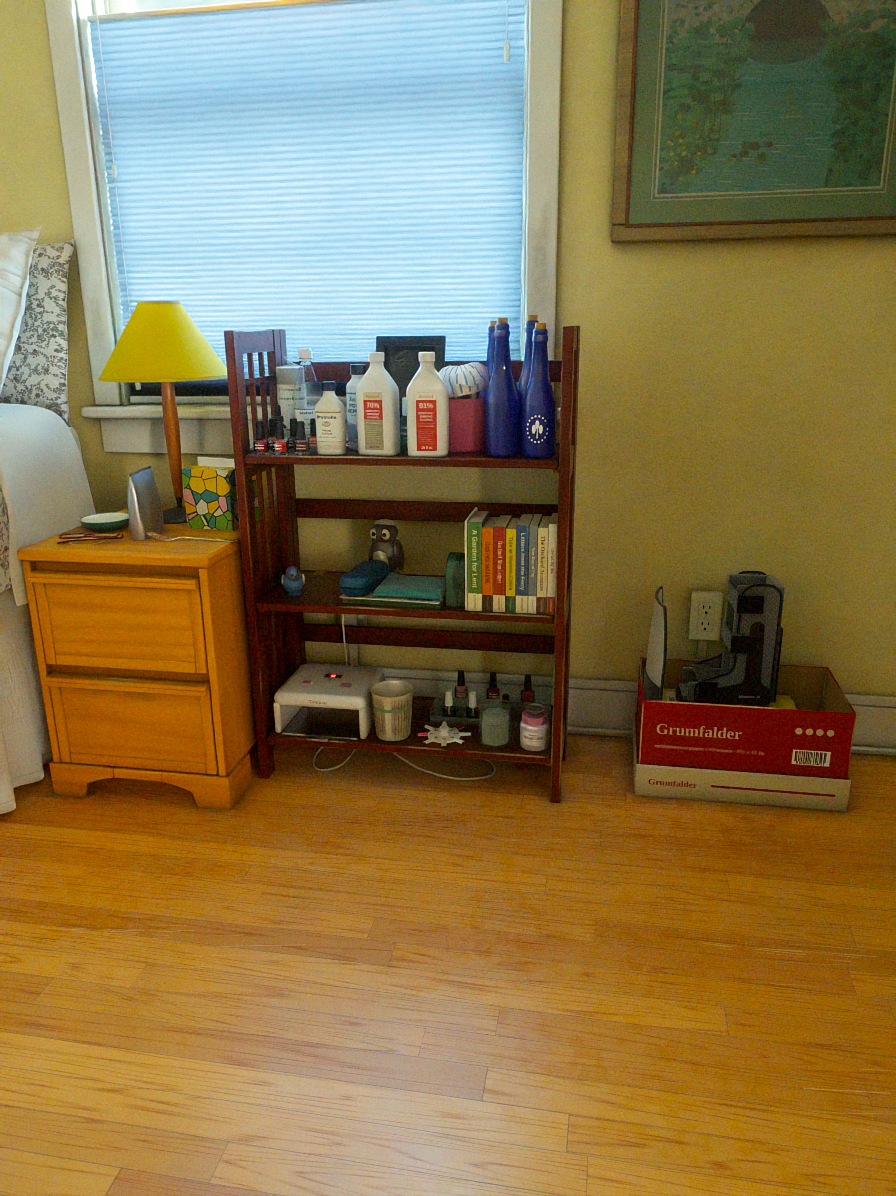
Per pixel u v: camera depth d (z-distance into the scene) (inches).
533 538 68.34
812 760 71.48
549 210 73.33
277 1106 45.61
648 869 64.93
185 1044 49.63
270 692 81.83
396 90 74.21
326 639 85.54
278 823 71.55
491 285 77.31
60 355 81.24
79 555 69.13
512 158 74.00
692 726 72.51
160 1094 46.41
